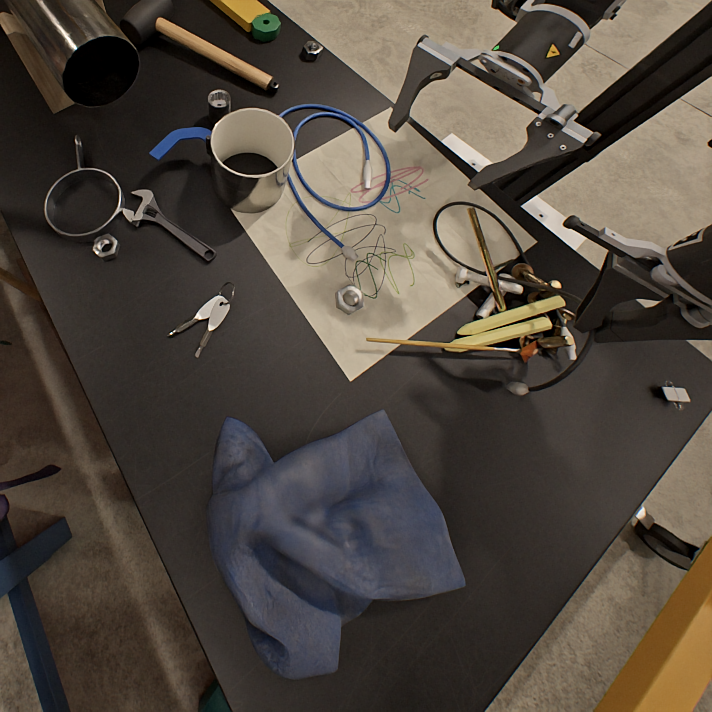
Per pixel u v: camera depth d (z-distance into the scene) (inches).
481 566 14.40
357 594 12.64
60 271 20.59
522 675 33.76
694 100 63.73
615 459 15.82
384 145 23.78
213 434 16.75
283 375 17.79
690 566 33.93
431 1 78.21
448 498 15.41
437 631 13.62
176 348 18.52
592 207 55.16
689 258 11.60
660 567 36.78
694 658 28.80
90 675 34.69
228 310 18.84
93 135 24.95
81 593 37.37
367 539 13.79
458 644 13.44
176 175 23.26
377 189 22.31
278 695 13.02
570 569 14.27
